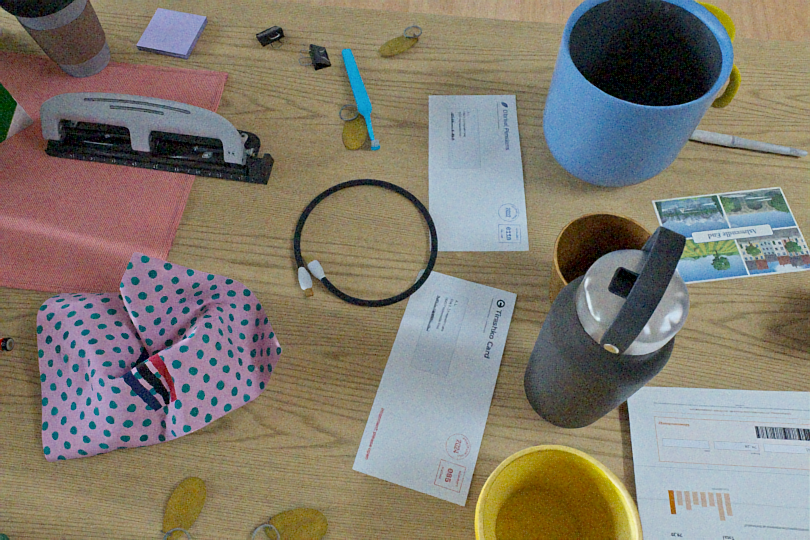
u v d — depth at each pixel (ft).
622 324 1.263
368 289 2.228
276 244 2.315
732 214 2.334
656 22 2.203
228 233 2.339
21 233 2.341
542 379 1.738
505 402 2.042
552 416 1.887
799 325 2.142
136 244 2.312
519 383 2.069
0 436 2.023
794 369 2.075
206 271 2.271
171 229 2.338
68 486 1.952
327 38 2.765
